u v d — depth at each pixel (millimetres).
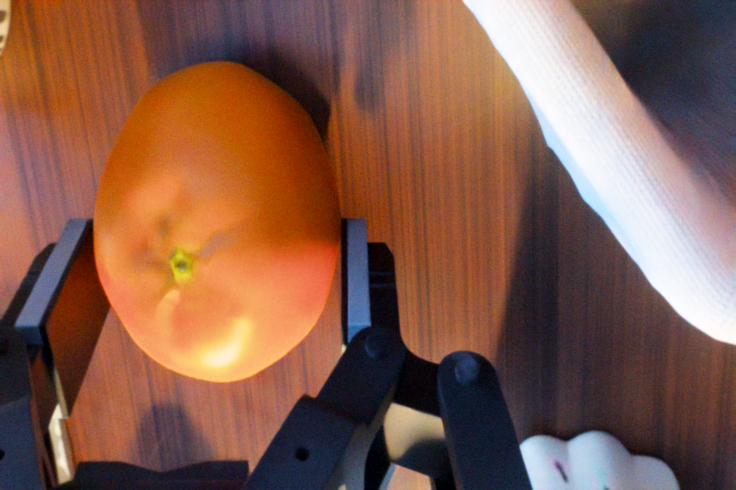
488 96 176
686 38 151
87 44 192
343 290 149
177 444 224
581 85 76
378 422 125
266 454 110
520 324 191
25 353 133
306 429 113
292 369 208
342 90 182
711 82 119
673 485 187
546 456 190
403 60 177
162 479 115
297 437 112
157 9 186
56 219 210
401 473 211
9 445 110
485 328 193
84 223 167
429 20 173
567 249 183
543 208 181
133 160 149
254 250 145
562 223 181
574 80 76
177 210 146
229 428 218
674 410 189
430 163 183
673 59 147
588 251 182
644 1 157
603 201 83
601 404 193
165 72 190
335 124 185
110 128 198
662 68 146
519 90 174
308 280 156
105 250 153
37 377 140
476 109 177
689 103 122
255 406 214
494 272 188
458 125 179
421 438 133
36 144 204
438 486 136
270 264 146
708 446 190
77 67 195
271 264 147
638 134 78
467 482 113
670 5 156
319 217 155
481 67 174
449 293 192
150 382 219
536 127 176
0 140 206
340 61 180
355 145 186
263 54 184
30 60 197
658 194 78
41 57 196
